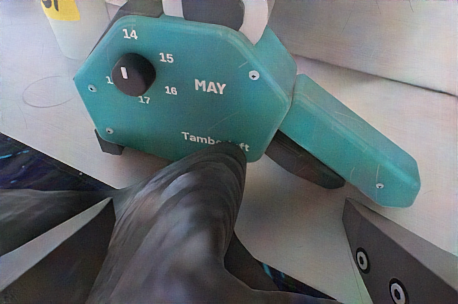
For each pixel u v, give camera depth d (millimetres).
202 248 109
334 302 119
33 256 85
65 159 267
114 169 261
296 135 209
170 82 195
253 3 160
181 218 128
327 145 209
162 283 116
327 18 339
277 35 376
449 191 251
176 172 180
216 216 123
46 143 279
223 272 101
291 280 201
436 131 297
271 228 227
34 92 327
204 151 194
